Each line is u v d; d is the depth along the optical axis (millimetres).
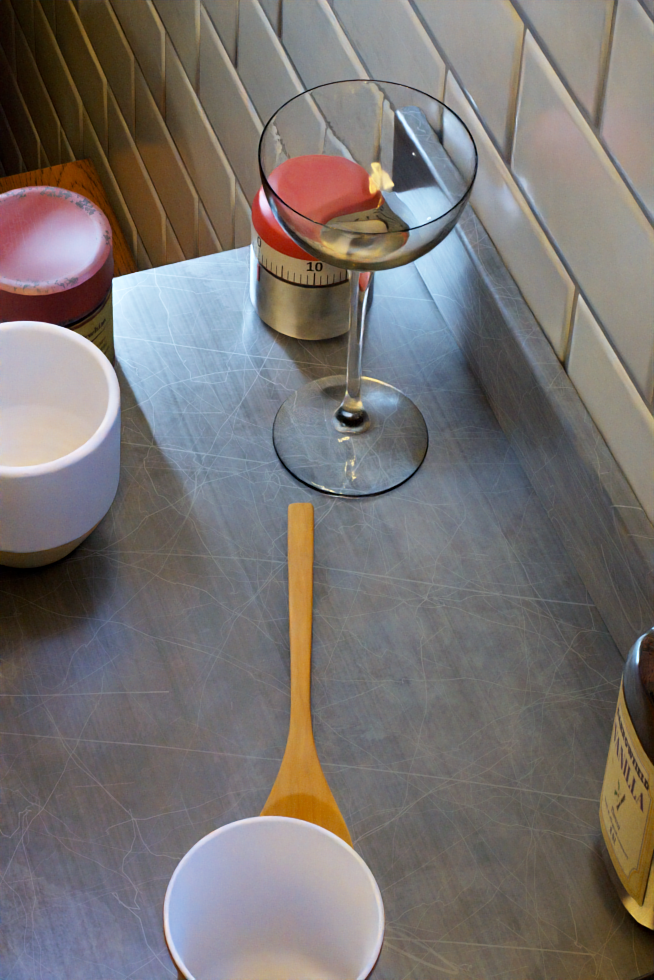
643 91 1000
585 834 1044
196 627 1118
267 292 1227
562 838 1042
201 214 1740
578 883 1028
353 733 1079
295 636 1096
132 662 1106
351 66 1353
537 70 1102
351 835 1044
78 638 1115
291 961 987
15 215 1186
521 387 1157
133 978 1000
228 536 1154
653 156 1003
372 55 1316
